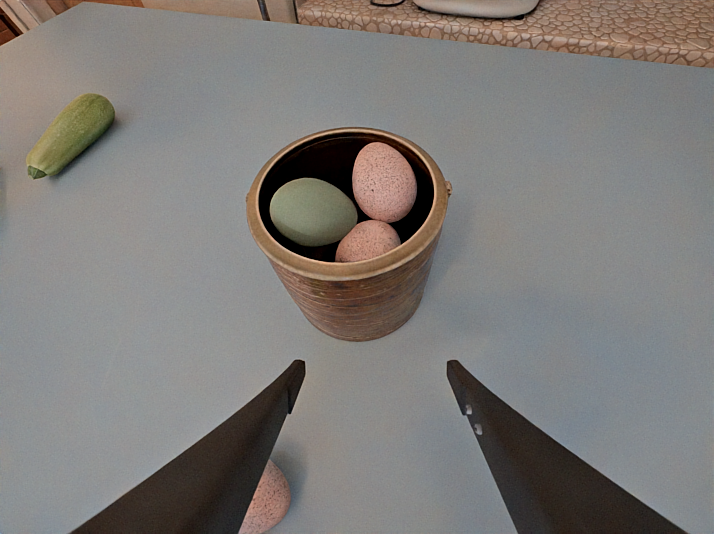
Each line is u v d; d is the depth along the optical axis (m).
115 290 0.417
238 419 0.083
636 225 0.424
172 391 0.344
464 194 0.471
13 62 0.788
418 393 0.329
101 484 0.302
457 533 0.269
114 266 0.438
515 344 0.350
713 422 0.301
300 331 0.372
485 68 0.650
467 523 0.272
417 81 0.639
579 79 0.611
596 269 0.393
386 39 0.741
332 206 0.245
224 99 0.645
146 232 0.467
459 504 0.279
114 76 0.721
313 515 0.281
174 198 0.502
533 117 0.558
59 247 0.462
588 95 0.582
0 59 0.801
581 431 0.303
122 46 0.801
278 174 0.286
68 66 0.760
